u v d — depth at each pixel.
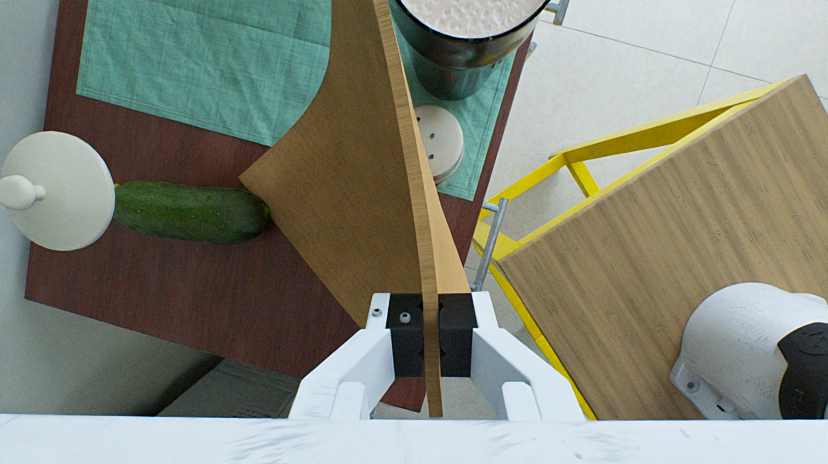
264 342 0.347
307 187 0.318
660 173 0.395
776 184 0.390
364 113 0.242
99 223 0.228
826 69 1.050
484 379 0.089
